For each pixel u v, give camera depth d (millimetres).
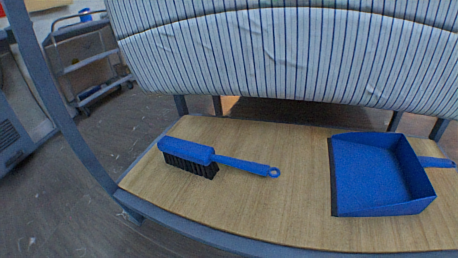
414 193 225
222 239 257
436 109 194
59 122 221
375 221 221
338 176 317
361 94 248
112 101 1401
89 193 518
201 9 232
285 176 346
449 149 443
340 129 452
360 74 224
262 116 857
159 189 347
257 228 260
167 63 327
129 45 316
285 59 254
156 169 400
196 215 291
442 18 109
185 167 381
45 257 273
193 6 231
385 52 183
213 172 363
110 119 1063
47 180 571
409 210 197
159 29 275
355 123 718
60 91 1115
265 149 424
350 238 211
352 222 233
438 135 321
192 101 1110
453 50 123
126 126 939
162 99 1220
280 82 288
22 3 112
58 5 833
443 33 119
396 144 331
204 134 506
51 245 312
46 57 890
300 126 487
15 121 595
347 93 258
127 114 1087
